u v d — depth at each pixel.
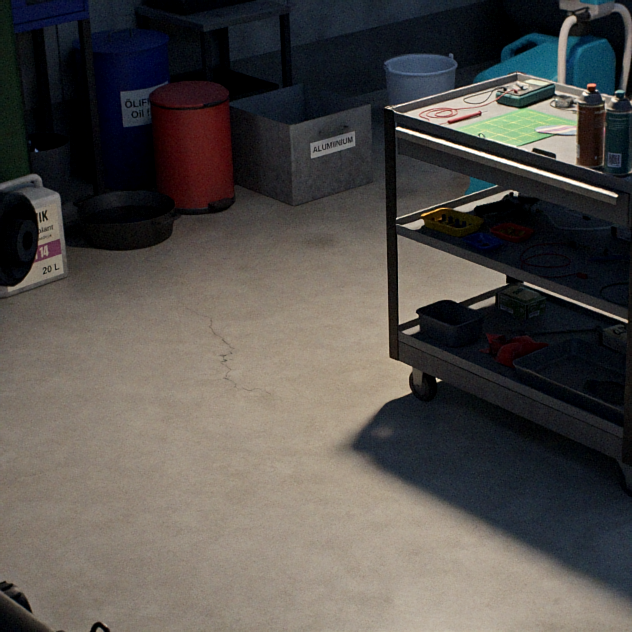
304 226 6.247
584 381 4.510
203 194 6.373
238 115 6.558
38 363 5.219
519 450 4.596
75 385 5.066
